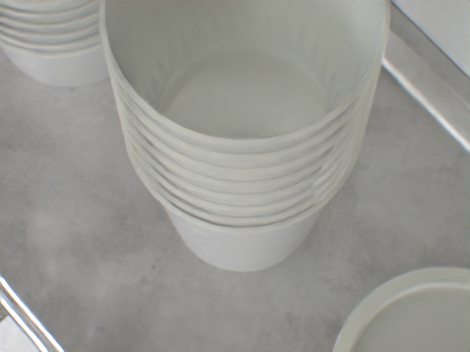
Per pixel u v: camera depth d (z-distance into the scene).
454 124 0.811
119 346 0.774
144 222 0.798
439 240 0.794
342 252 0.792
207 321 0.779
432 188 0.804
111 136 0.816
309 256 0.791
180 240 0.794
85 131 0.817
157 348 0.774
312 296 0.783
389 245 0.793
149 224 0.798
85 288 0.785
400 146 0.813
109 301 0.783
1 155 0.812
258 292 0.784
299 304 0.782
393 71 0.827
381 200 0.802
